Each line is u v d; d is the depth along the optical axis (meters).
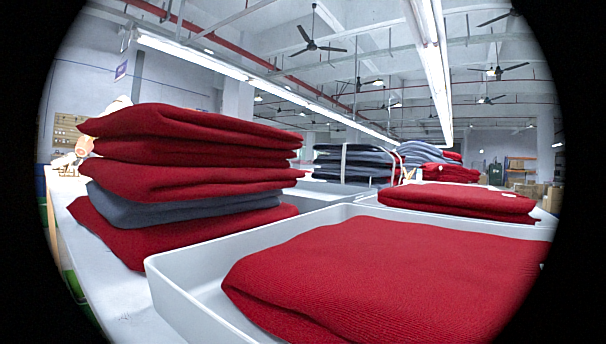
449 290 0.164
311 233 0.301
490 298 0.146
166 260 0.194
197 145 0.328
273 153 0.446
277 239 0.322
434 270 0.201
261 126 0.394
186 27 4.480
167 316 0.158
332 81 8.537
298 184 1.081
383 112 13.472
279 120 18.074
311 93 10.225
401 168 1.604
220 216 0.374
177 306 0.144
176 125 0.266
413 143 2.678
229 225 0.339
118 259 0.262
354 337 0.134
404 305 0.146
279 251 0.234
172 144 0.297
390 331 0.130
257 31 6.667
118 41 5.395
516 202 0.391
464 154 16.032
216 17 5.961
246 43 6.710
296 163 11.162
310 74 9.012
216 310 0.188
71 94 4.636
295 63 8.876
